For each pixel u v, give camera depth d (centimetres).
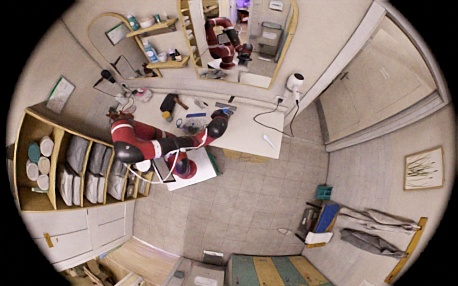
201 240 148.5
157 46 55.0
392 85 47.7
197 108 110.5
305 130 196.5
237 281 71.7
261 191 171.0
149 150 44.0
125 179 113.4
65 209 29.4
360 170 107.9
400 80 34.6
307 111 206.9
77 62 35.9
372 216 56.6
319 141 191.5
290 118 118.3
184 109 110.3
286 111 110.3
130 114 103.3
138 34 37.6
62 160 48.9
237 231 154.0
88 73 55.8
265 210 163.1
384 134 77.3
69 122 54.3
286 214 160.5
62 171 41.0
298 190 170.4
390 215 40.2
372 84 76.0
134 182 137.2
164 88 108.6
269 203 166.0
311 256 110.3
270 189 171.7
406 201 28.7
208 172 108.1
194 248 143.4
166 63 63.5
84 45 29.5
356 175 112.5
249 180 175.4
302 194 168.5
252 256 137.8
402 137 50.6
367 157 100.9
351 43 25.9
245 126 105.9
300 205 163.8
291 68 60.6
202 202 166.2
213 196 168.9
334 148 164.4
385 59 41.1
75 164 50.7
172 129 105.0
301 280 62.7
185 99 113.6
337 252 75.1
